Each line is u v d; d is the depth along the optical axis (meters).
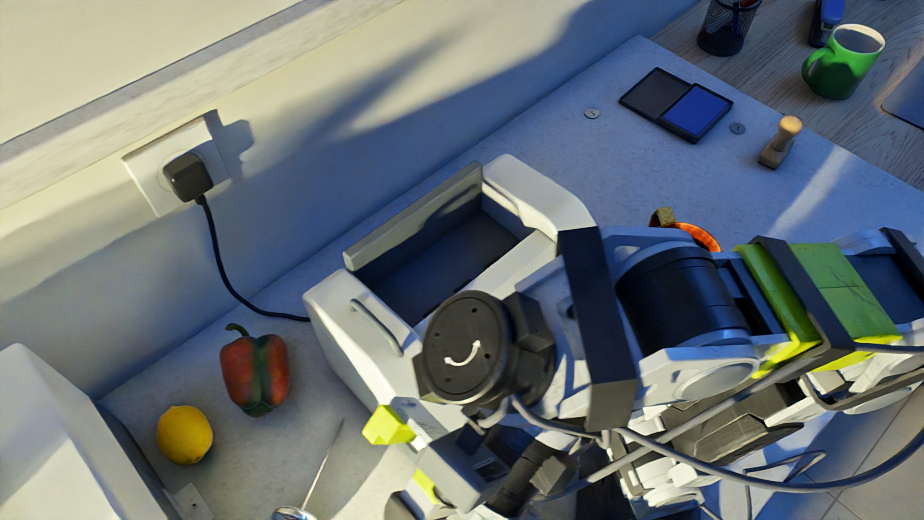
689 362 0.294
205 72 0.579
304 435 0.734
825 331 0.331
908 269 0.407
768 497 0.698
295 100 0.702
